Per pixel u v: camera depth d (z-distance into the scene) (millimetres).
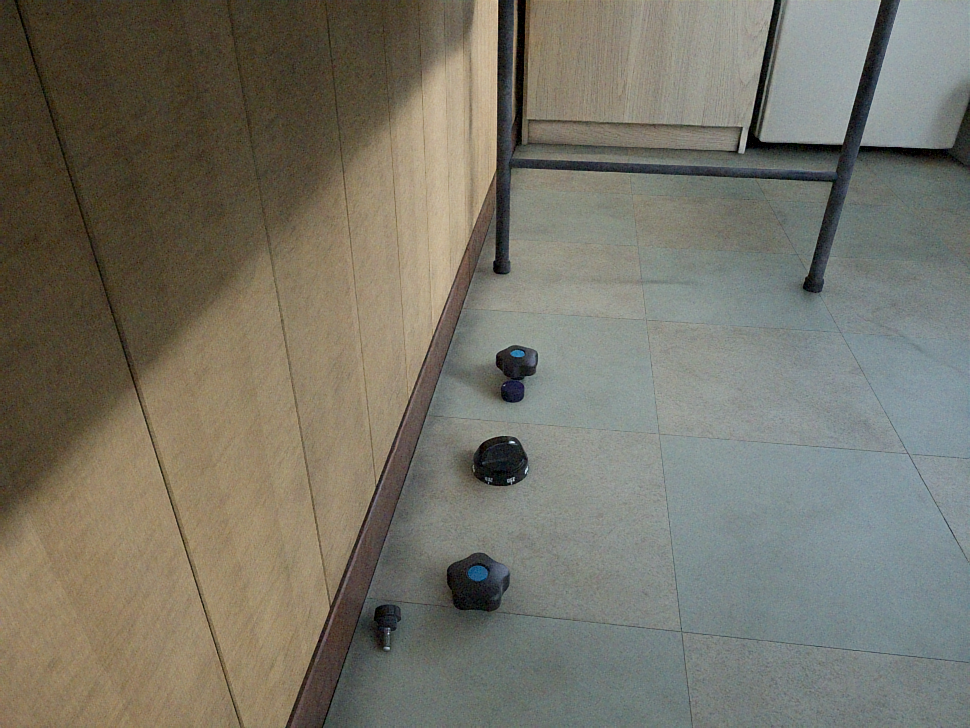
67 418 273
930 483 862
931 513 820
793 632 686
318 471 564
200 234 360
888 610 708
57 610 275
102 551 300
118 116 290
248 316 421
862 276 1333
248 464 435
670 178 1794
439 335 1028
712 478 868
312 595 571
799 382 1041
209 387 380
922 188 1739
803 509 824
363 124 615
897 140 1869
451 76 1004
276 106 438
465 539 784
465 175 1192
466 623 694
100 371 290
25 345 249
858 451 911
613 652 667
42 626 267
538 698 629
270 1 420
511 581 736
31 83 243
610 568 751
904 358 1096
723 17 1788
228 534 415
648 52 1851
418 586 731
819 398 1008
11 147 236
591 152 1975
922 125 1843
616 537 787
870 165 1887
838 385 1035
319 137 514
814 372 1063
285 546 506
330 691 621
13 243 240
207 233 367
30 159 245
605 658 662
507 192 1258
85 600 291
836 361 1088
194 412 367
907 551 772
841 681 644
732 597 720
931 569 751
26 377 250
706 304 1239
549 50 1878
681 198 1675
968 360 1092
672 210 1611
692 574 745
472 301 1245
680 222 1551
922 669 654
